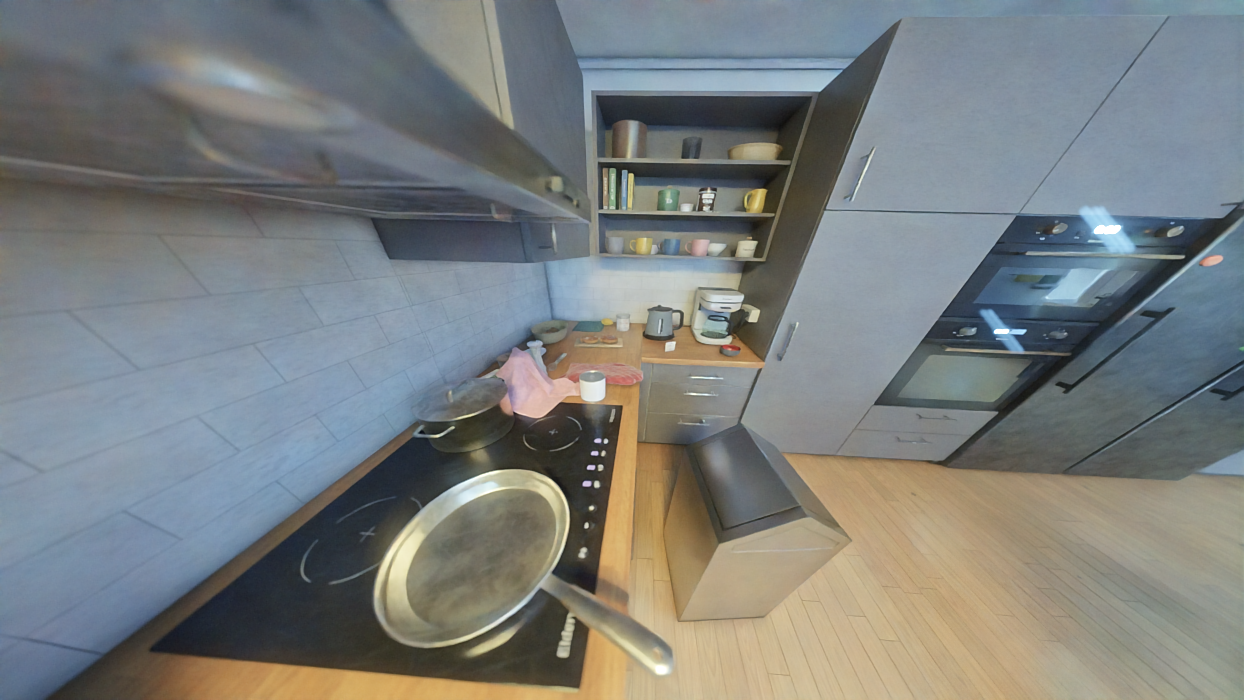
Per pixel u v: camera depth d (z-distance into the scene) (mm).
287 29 83
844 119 795
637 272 1560
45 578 272
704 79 1108
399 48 118
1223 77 652
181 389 345
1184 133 710
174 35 67
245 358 399
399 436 666
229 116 103
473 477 549
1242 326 951
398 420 667
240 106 97
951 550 1104
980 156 759
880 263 932
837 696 731
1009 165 767
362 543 423
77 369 280
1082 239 858
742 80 1103
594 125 1011
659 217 1286
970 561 1066
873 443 1435
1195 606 945
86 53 74
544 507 486
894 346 1107
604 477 558
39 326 261
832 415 1340
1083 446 1318
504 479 524
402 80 121
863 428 1377
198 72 77
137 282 310
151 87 85
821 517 545
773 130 1170
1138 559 1090
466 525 451
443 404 583
